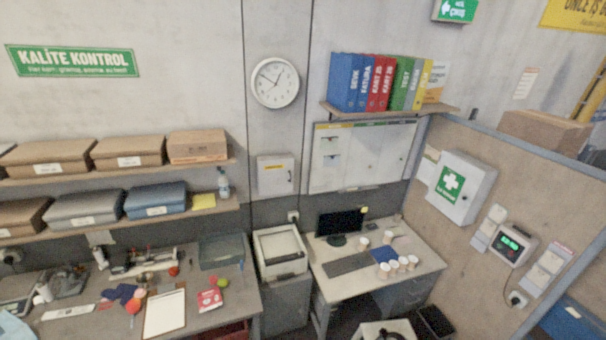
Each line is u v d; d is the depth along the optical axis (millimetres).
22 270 1641
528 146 1520
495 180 1717
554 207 1427
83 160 1253
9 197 1419
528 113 1690
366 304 2574
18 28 1119
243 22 1397
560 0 2046
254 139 1743
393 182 2398
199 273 1734
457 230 2039
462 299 2063
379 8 1600
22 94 1229
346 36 1615
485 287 1865
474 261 1927
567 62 2437
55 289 1567
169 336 1379
